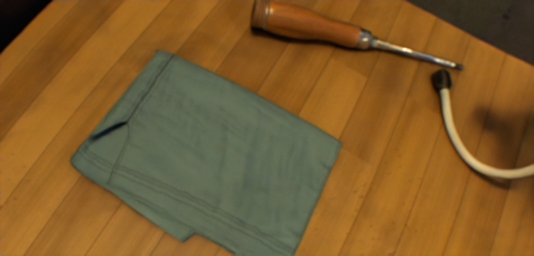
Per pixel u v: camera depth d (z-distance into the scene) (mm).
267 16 328
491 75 337
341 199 304
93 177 308
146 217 300
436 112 325
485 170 293
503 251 286
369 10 363
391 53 346
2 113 336
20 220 307
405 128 321
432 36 352
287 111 316
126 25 361
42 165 320
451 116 315
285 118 312
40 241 301
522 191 301
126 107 316
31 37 361
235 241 290
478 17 496
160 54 334
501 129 319
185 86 325
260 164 305
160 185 302
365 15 360
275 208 298
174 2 368
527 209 296
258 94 333
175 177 304
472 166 302
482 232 291
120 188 303
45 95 340
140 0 370
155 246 297
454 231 292
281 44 349
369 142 318
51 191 313
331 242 294
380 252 290
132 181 304
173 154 309
